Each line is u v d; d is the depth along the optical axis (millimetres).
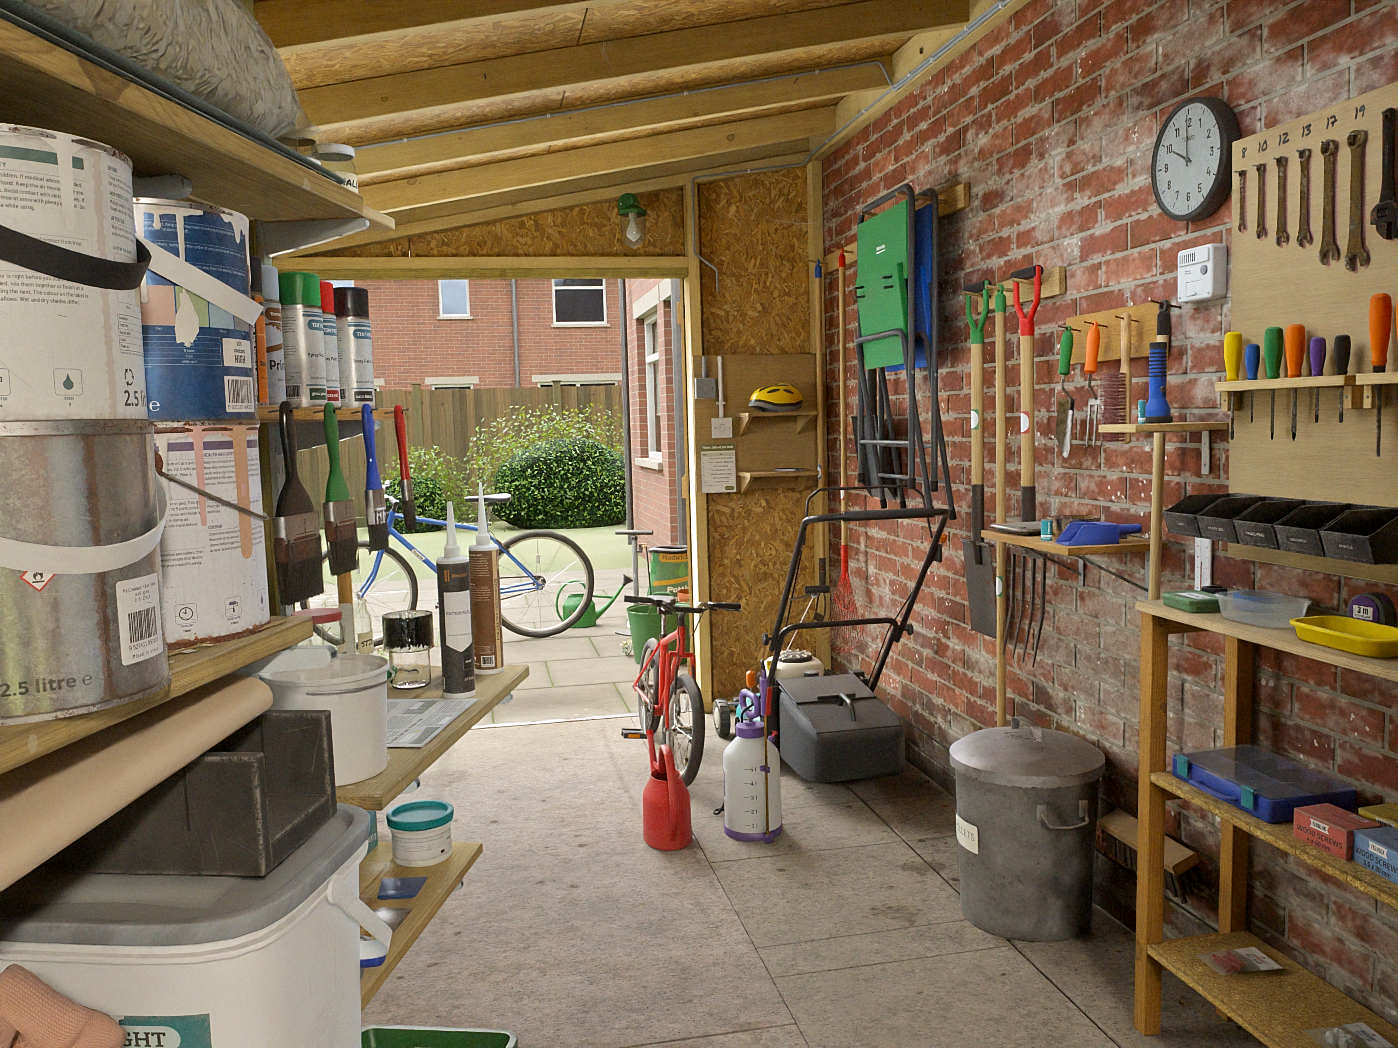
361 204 1054
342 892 873
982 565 3252
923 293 3436
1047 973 2493
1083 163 2725
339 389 1743
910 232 3362
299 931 826
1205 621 1965
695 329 4666
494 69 2936
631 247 4656
